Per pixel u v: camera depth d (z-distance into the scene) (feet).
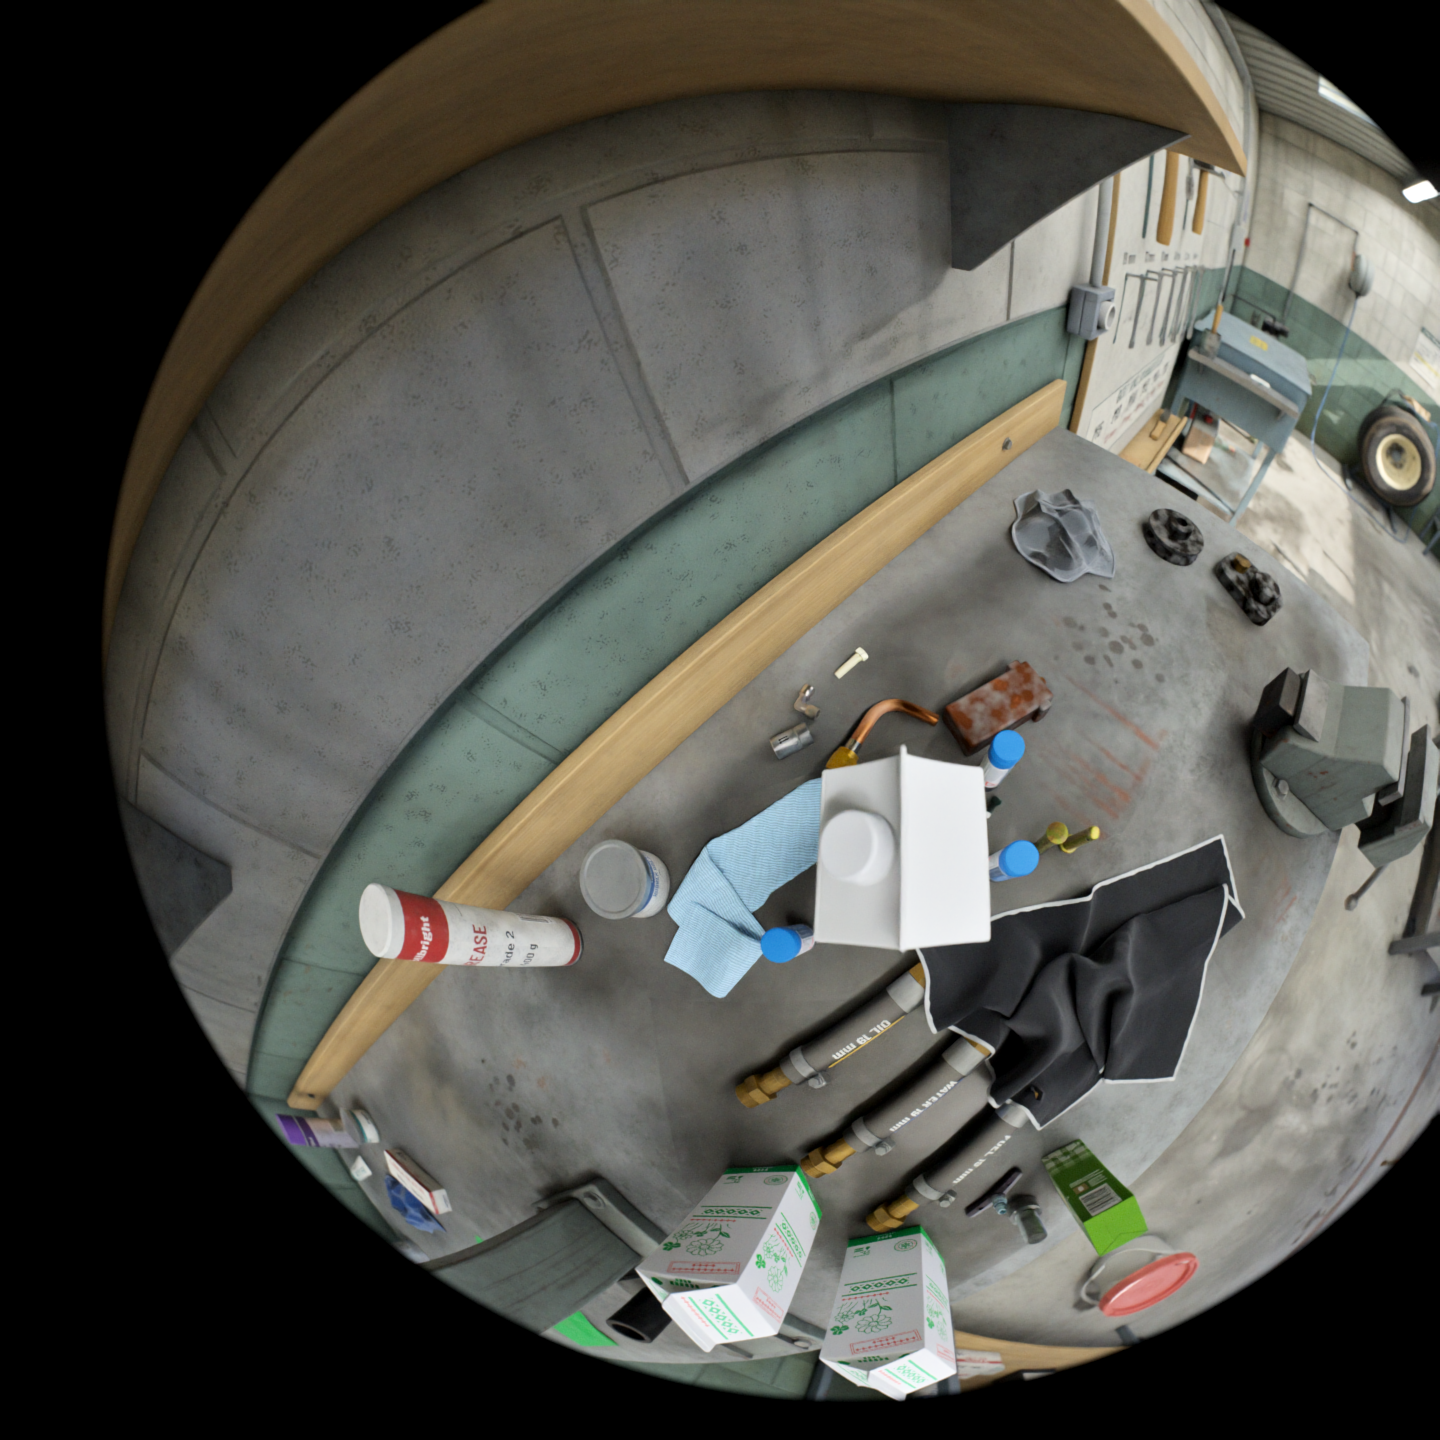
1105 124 0.415
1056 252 1.353
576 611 0.985
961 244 0.988
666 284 0.655
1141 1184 1.574
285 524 0.327
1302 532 5.443
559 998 1.043
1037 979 0.935
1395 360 3.327
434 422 0.500
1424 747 0.632
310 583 0.418
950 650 1.587
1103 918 1.065
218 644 0.237
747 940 1.093
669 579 1.158
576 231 0.464
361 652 0.570
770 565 1.430
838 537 1.516
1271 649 1.421
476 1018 0.956
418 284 0.322
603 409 0.749
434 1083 0.728
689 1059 0.953
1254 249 4.800
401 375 0.399
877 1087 0.891
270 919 0.364
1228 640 1.472
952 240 0.994
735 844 1.300
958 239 0.979
